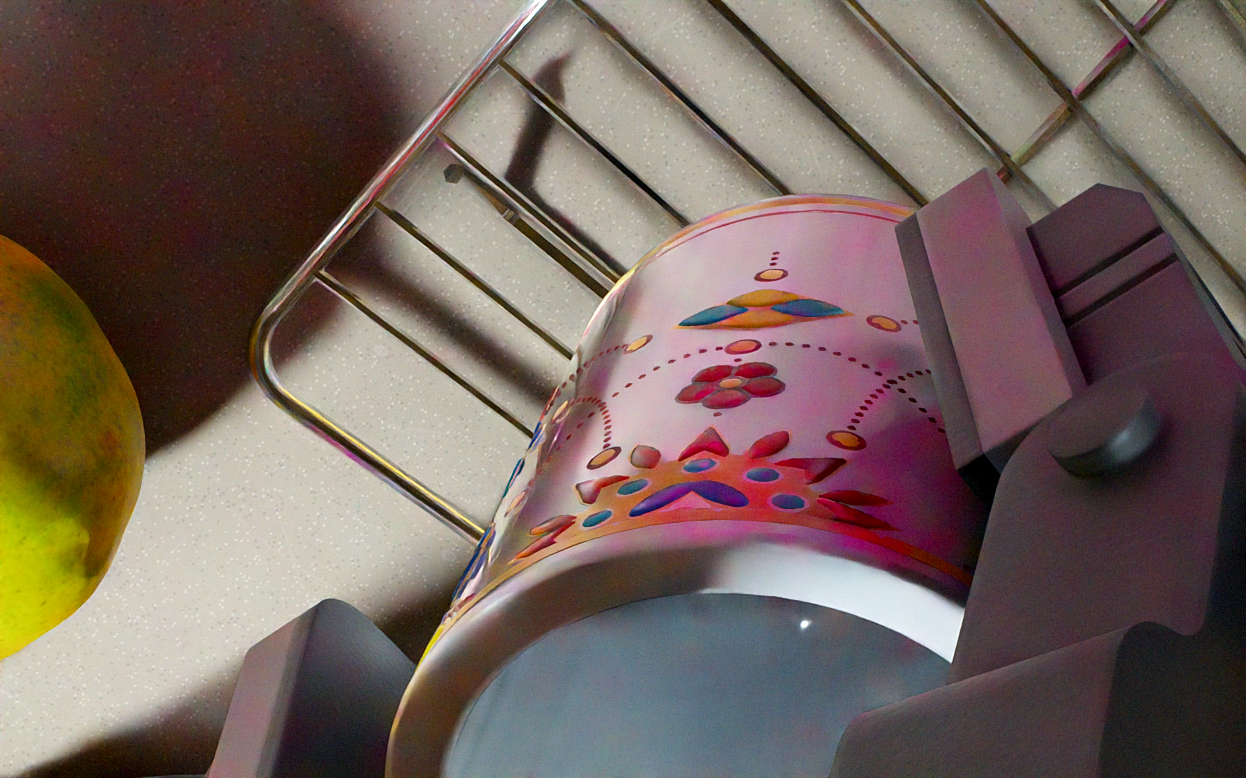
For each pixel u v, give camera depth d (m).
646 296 0.155
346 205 0.381
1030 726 0.075
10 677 0.406
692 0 0.382
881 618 0.118
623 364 0.145
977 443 0.105
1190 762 0.077
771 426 0.128
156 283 0.378
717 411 0.131
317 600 0.419
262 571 0.412
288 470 0.403
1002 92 0.410
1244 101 0.428
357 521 0.413
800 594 0.118
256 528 0.407
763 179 0.381
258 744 0.137
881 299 0.146
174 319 0.382
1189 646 0.080
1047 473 0.097
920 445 0.129
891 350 0.139
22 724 0.412
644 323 0.150
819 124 0.402
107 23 0.354
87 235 0.370
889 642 0.174
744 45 0.389
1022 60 0.408
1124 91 0.418
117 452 0.339
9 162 0.360
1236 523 0.087
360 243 0.386
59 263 0.371
